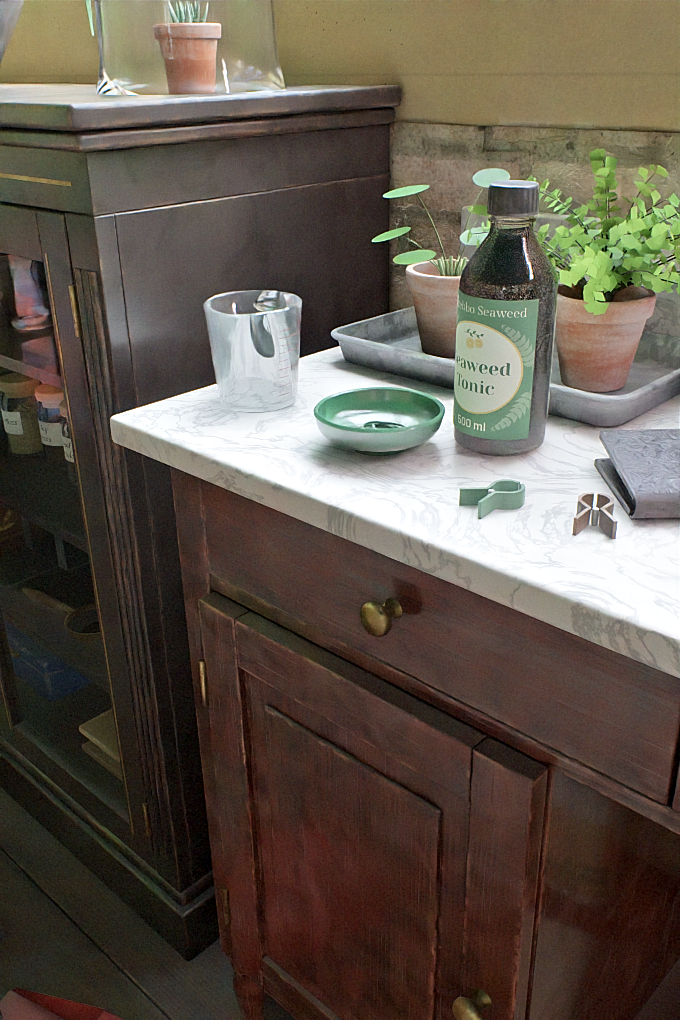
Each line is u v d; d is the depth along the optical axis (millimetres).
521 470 688
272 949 989
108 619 1105
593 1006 866
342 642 752
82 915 1330
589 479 671
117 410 940
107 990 1223
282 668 792
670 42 862
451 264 924
